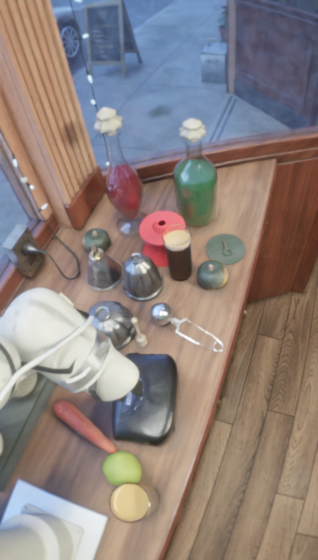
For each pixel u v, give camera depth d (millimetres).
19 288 857
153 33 4700
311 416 1446
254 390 1559
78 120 823
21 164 755
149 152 2718
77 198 897
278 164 1088
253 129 2787
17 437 596
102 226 956
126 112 3170
